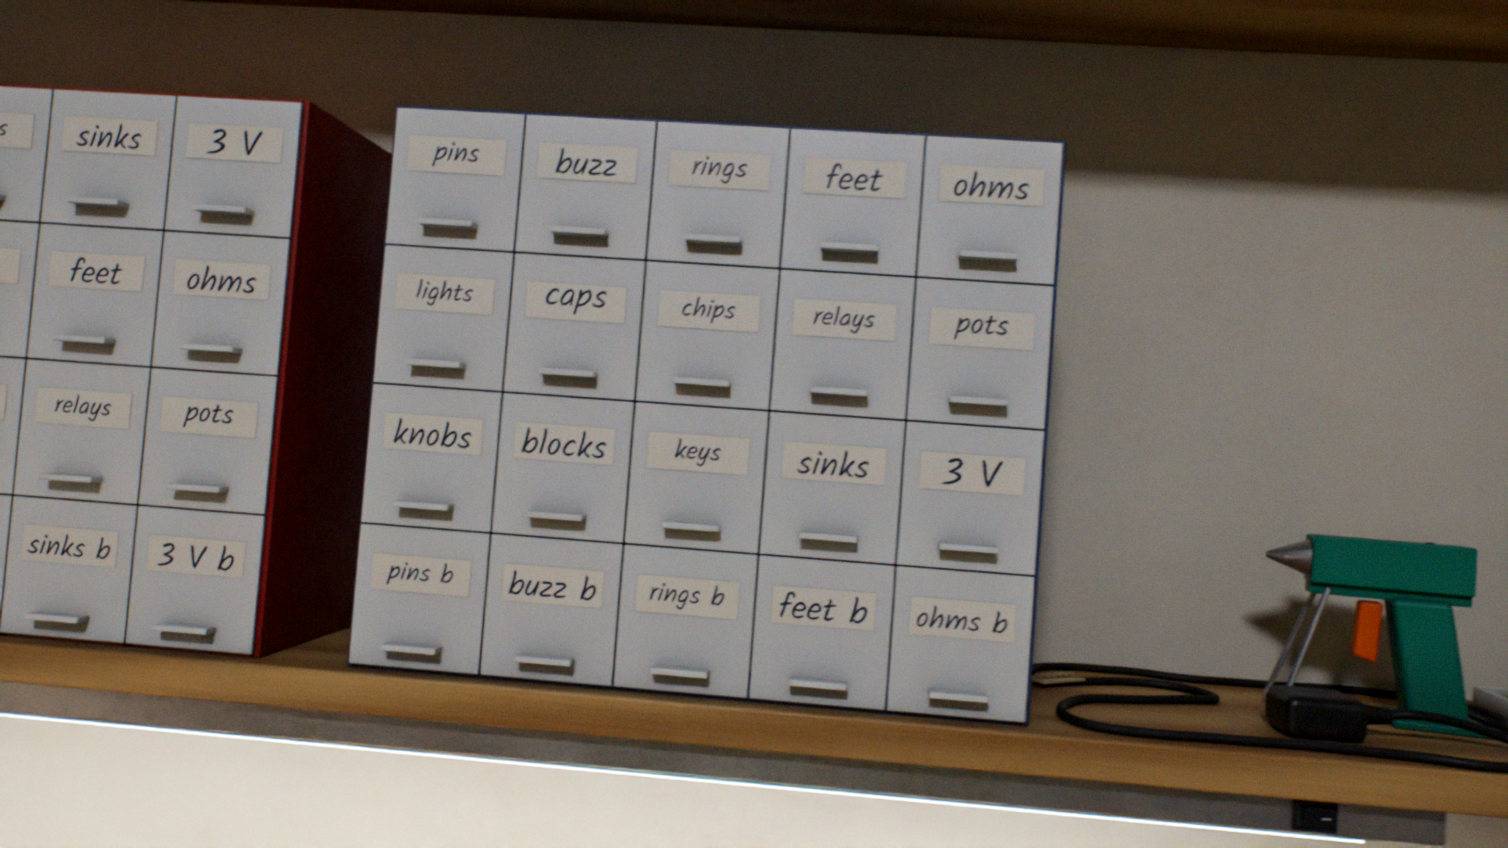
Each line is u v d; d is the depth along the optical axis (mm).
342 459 638
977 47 730
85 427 570
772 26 734
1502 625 694
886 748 528
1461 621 695
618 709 537
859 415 545
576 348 555
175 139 573
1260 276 712
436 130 565
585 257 560
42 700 565
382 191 666
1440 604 600
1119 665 708
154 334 571
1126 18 680
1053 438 716
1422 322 705
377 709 544
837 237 549
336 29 759
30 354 573
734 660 544
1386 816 521
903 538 541
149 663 552
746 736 532
